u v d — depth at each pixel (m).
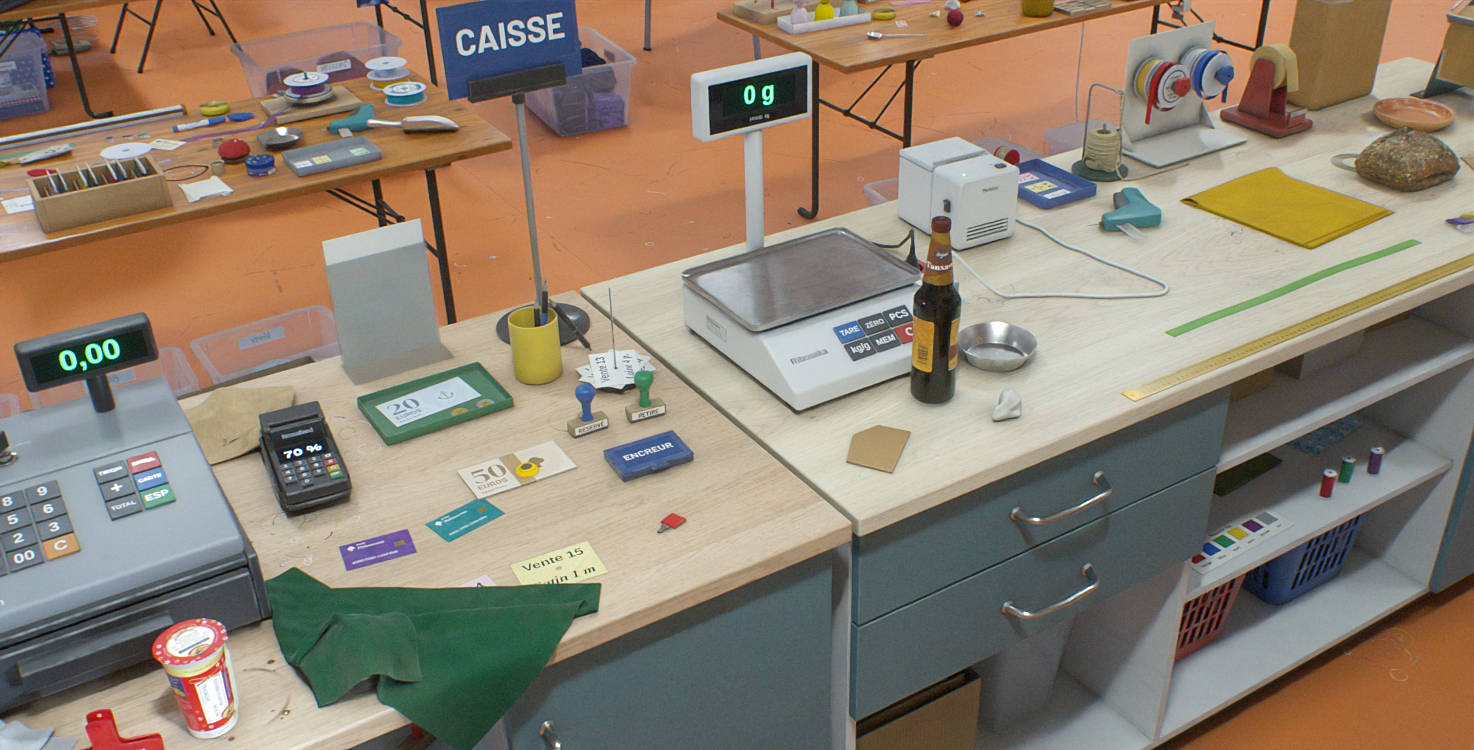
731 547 1.685
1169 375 2.024
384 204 3.817
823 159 5.288
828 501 1.787
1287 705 2.697
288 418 1.823
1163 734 2.502
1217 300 2.233
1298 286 2.270
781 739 1.865
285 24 7.080
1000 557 1.961
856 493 1.780
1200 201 2.562
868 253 2.177
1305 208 2.534
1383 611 2.786
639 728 1.702
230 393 1.978
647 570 1.649
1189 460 2.122
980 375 2.037
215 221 4.876
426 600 1.604
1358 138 2.856
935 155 2.445
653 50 6.565
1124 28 6.736
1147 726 2.488
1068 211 2.556
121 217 2.972
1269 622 2.763
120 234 2.947
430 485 1.814
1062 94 5.897
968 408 1.957
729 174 5.172
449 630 1.547
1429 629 2.883
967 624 1.987
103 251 4.670
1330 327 2.147
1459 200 2.567
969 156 2.429
